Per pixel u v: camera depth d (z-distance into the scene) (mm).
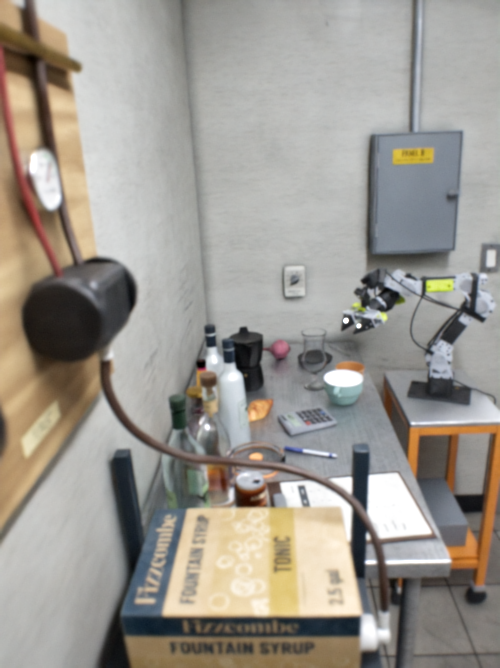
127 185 1004
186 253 1651
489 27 1692
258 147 1857
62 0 702
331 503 1109
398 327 2060
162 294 1284
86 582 721
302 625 594
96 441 787
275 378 1766
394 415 2192
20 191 493
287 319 2070
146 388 1097
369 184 1882
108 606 806
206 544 709
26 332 519
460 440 2218
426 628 1775
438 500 1949
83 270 566
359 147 1841
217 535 725
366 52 1737
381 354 2102
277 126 1830
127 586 908
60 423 596
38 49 520
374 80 1765
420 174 1768
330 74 1765
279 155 1863
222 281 2030
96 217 822
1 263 478
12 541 528
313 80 1774
